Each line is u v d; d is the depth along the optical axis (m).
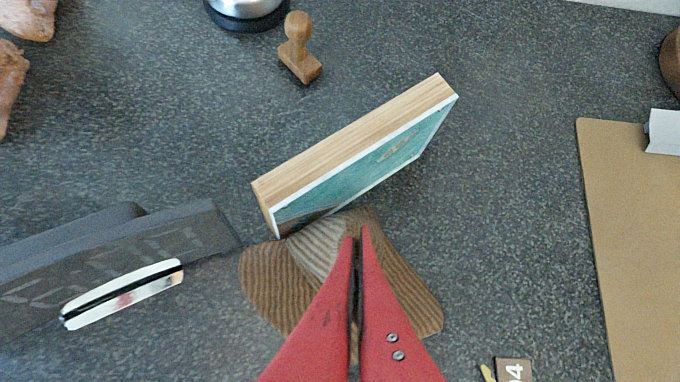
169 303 0.297
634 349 0.317
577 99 0.399
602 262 0.339
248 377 0.286
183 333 0.291
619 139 0.384
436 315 0.297
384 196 0.343
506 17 0.427
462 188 0.353
